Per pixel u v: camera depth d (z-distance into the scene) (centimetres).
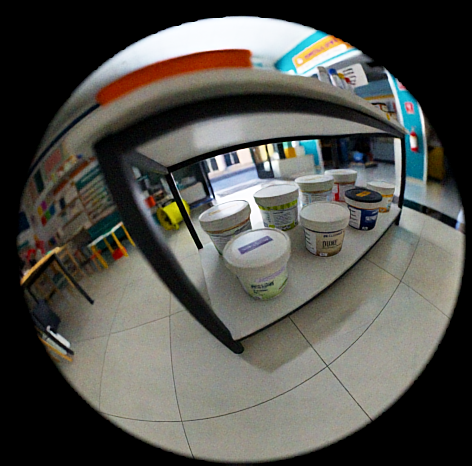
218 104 15.8
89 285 137.4
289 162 341.2
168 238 187.1
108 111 8.1
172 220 193.4
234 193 310.2
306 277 53.9
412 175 131.8
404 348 20.6
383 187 61.1
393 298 39.8
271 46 149.3
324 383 27.8
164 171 57.7
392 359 20.9
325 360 35.0
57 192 181.5
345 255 55.7
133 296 95.9
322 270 53.9
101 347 51.9
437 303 20.6
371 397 14.5
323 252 57.5
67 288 158.4
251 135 59.3
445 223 43.1
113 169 13.8
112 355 47.9
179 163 73.1
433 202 70.8
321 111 20.9
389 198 62.7
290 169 350.8
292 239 78.9
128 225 17.9
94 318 77.4
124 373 38.9
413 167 122.1
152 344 56.4
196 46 120.8
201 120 16.4
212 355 49.0
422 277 35.8
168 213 187.2
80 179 209.6
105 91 7.8
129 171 16.5
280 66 227.8
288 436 14.4
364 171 246.7
